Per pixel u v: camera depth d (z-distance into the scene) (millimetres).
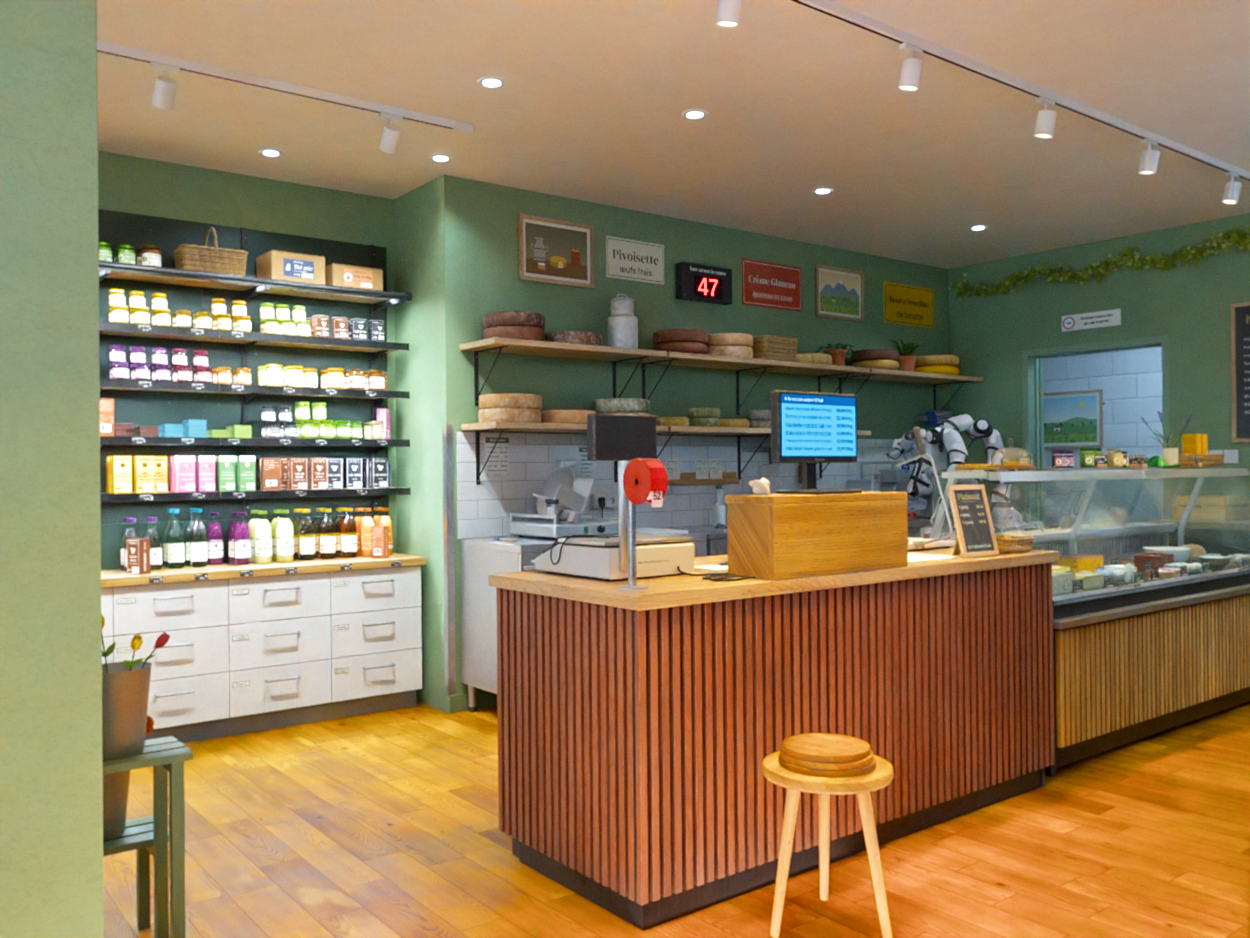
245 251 5048
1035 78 4094
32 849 2027
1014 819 3637
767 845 3028
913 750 3452
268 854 3372
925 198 5905
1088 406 8717
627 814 2799
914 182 5571
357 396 5364
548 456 5710
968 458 7886
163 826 2672
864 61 3906
